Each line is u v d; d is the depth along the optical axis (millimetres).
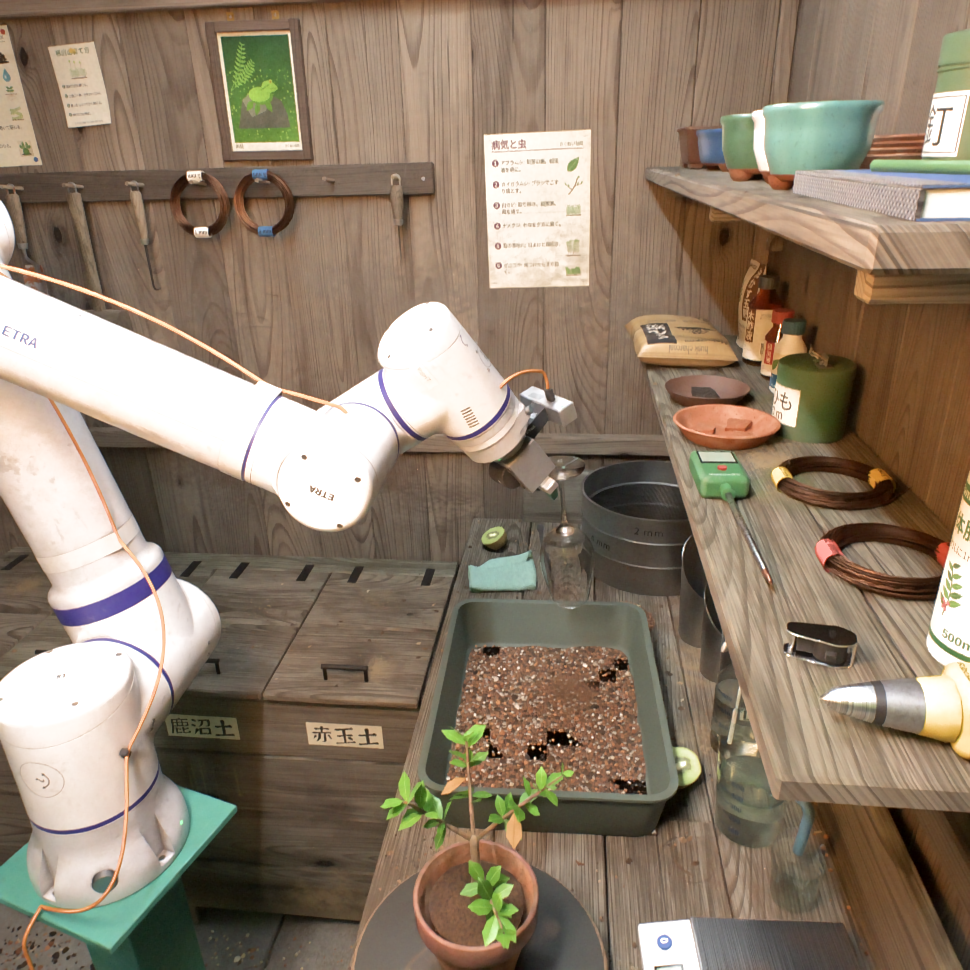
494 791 916
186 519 1933
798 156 592
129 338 762
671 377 1308
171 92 1524
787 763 486
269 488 781
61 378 741
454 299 1629
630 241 1541
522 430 932
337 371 1726
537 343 1647
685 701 1183
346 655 1512
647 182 1493
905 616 633
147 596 1033
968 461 744
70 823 915
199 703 1467
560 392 1686
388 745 1456
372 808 1530
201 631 1121
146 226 1585
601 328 1619
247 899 1688
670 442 1026
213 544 1955
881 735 507
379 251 1606
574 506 1737
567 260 1569
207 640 1135
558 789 1020
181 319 1717
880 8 986
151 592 1039
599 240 1547
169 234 1641
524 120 1473
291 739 1478
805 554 733
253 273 1655
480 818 953
